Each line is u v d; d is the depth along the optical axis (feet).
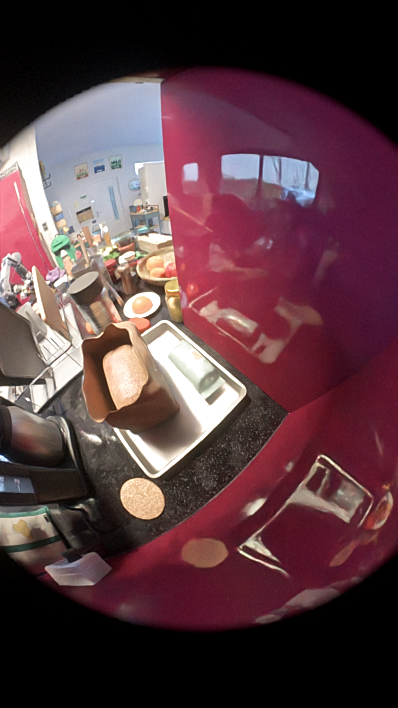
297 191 0.268
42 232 3.667
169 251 2.219
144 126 3.249
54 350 1.378
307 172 0.197
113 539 0.466
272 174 0.271
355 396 0.366
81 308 0.978
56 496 0.376
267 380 1.016
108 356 0.929
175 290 1.237
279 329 0.699
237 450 0.913
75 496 0.507
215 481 0.800
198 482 0.799
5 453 0.288
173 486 0.780
